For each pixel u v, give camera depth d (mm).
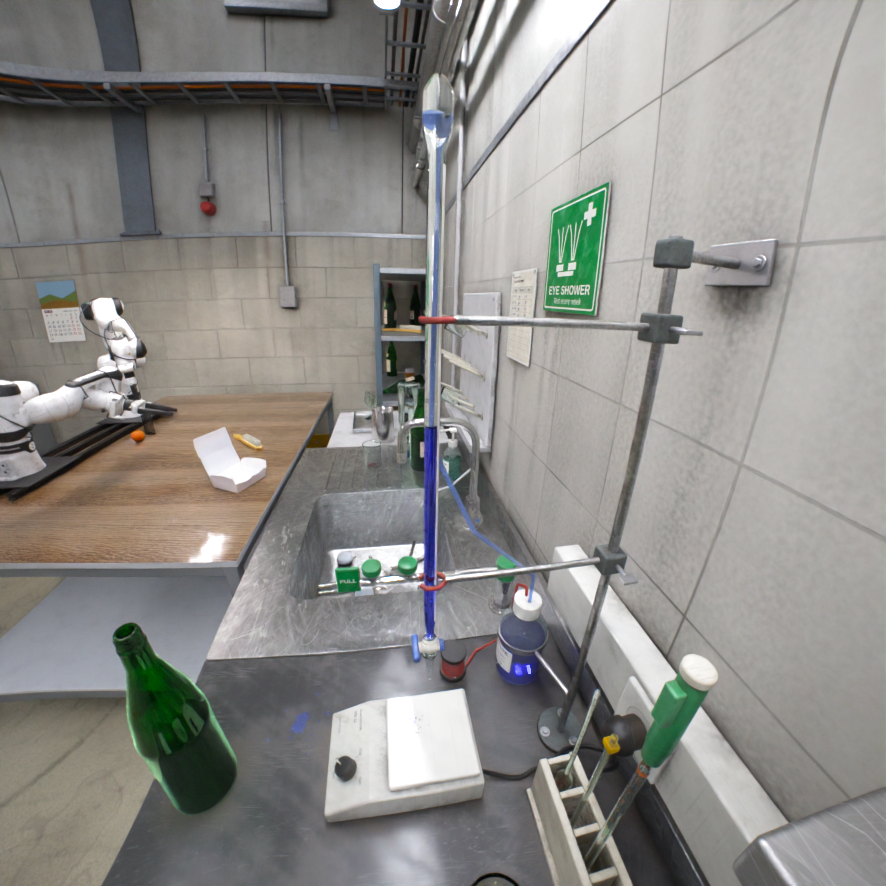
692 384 371
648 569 444
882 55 187
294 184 2429
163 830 363
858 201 205
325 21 2091
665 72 358
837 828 81
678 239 271
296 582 851
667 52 350
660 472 424
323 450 1505
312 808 403
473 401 1293
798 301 254
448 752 430
